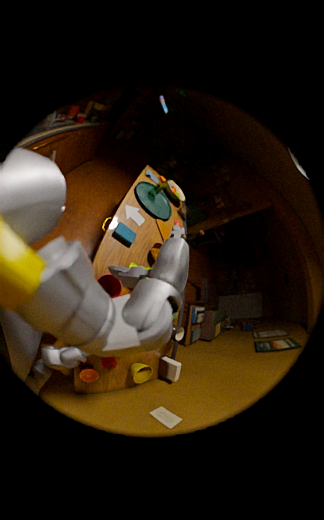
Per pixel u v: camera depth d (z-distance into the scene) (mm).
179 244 133
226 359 481
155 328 68
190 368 460
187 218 2136
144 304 80
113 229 423
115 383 229
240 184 1426
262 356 287
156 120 2220
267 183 829
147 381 317
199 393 194
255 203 1118
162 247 139
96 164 1369
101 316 58
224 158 1916
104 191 1424
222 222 1733
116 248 416
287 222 593
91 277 50
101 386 189
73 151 642
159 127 3039
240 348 601
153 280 102
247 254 3572
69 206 1020
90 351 52
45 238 786
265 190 892
